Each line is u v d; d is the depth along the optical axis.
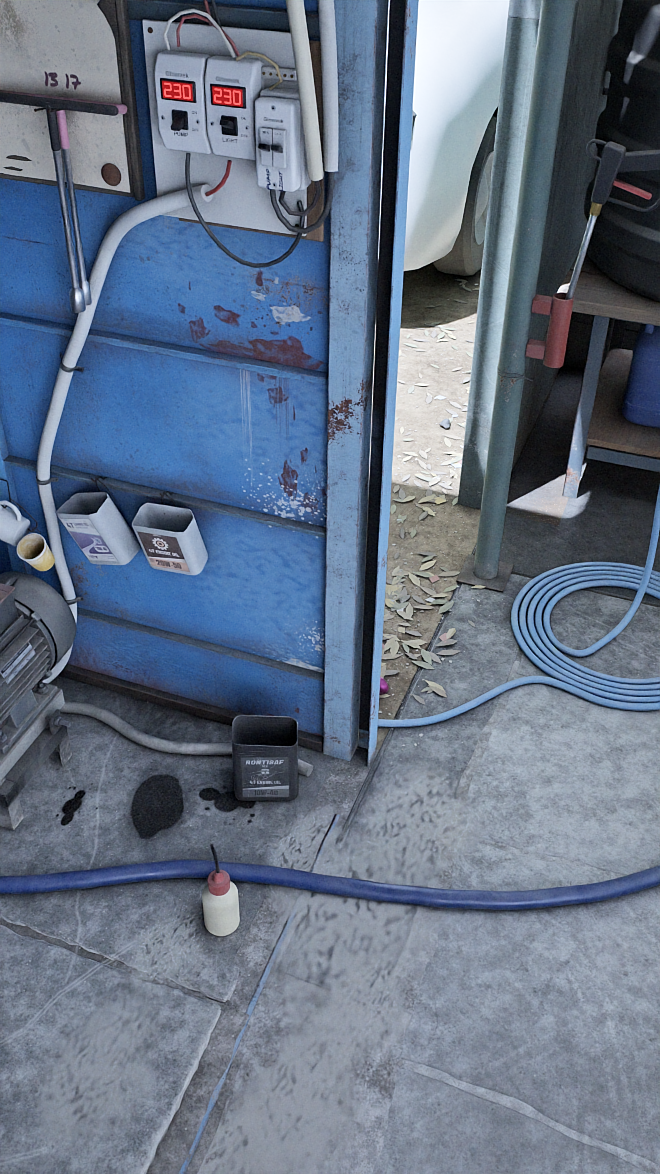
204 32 1.425
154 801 2.098
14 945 1.844
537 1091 1.656
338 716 2.123
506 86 2.279
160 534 1.919
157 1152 1.592
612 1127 1.615
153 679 2.295
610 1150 1.593
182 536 1.909
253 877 1.932
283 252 1.605
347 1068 1.688
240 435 1.833
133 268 1.716
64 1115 1.615
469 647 2.471
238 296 1.677
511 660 2.437
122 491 2.008
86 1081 1.658
